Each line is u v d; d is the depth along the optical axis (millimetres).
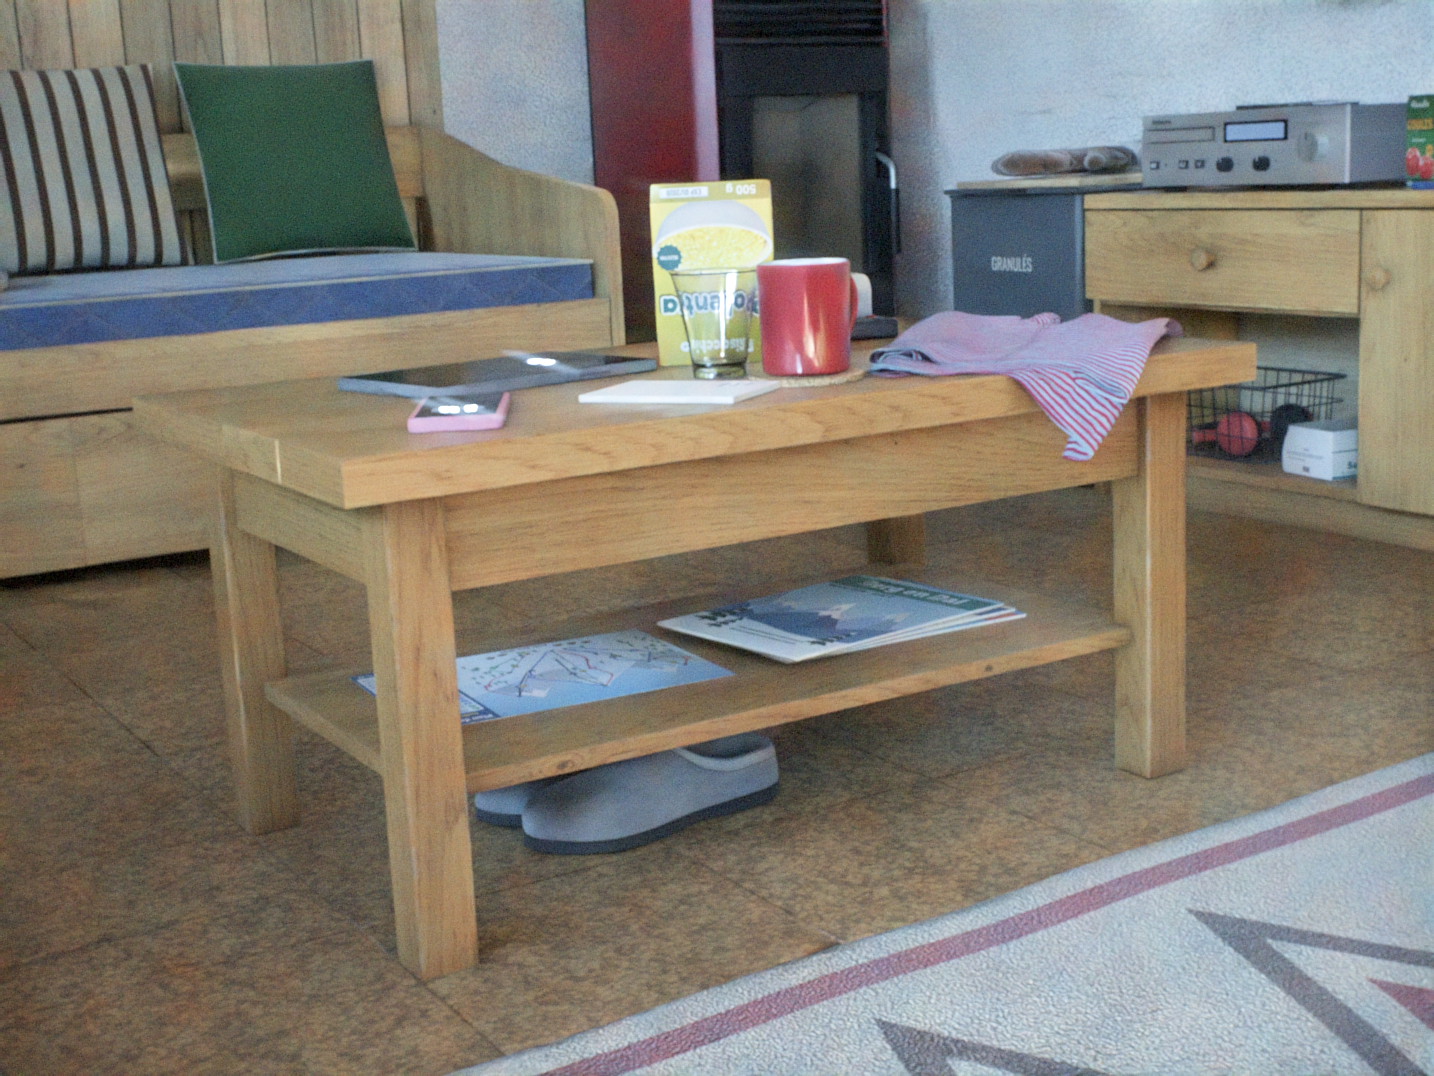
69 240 3543
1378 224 2743
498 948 1537
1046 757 1945
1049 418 1744
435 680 1445
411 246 3916
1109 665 2272
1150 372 1721
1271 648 2312
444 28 4087
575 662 1815
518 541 1480
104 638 2659
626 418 1473
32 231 3508
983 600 1933
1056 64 3843
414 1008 1434
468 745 1572
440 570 1434
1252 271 2957
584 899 1630
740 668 1767
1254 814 1738
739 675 1744
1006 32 3956
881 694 1702
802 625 1867
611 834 1730
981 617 1888
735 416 1498
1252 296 2964
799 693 1676
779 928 1549
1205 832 1699
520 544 1482
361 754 1596
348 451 1370
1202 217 3030
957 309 3628
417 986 1472
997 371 1632
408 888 1472
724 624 1886
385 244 3882
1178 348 1767
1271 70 3377
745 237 1798
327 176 3796
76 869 1761
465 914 1487
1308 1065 1268
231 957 1545
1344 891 1553
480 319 3314
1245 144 2959
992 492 1721
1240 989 1385
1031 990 1400
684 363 1824
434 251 4080
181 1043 1395
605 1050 1339
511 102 4192
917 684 1722
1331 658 2256
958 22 4082
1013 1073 1277
